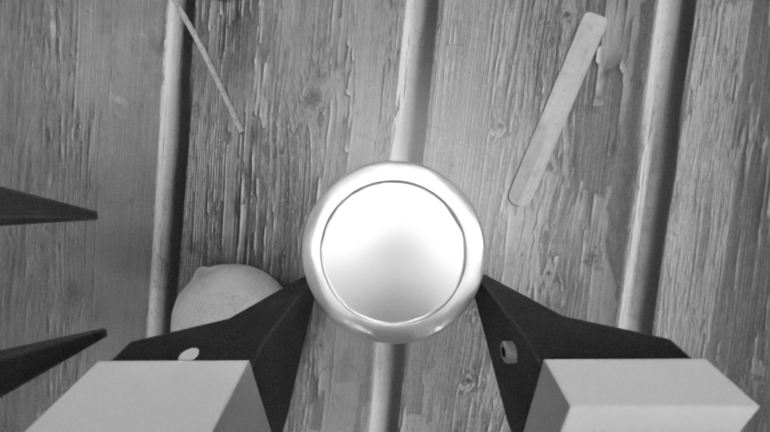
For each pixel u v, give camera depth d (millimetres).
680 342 218
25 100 240
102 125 238
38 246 244
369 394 233
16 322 248
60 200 242
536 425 73
